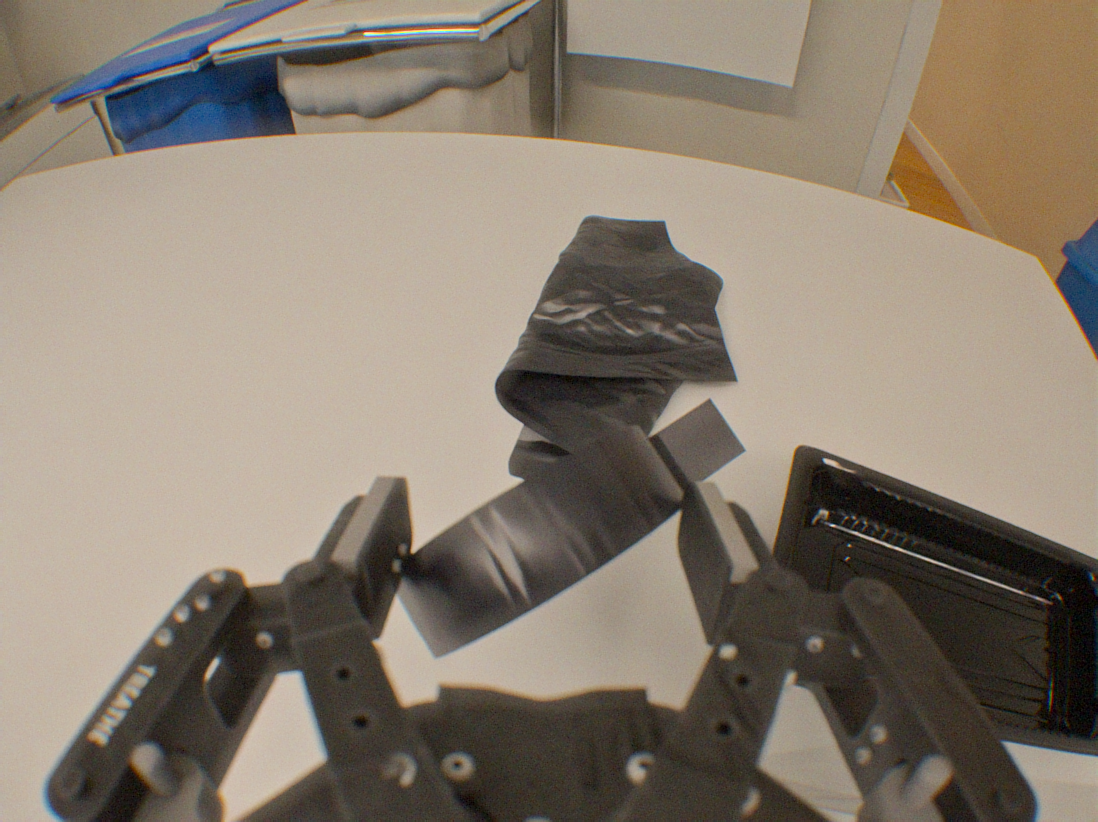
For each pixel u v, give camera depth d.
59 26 0.939
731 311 0.368
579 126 1.121
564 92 1.062
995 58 1.682
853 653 0.085
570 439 0.282
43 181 0.627
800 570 0.245
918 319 0.372
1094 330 0.702
